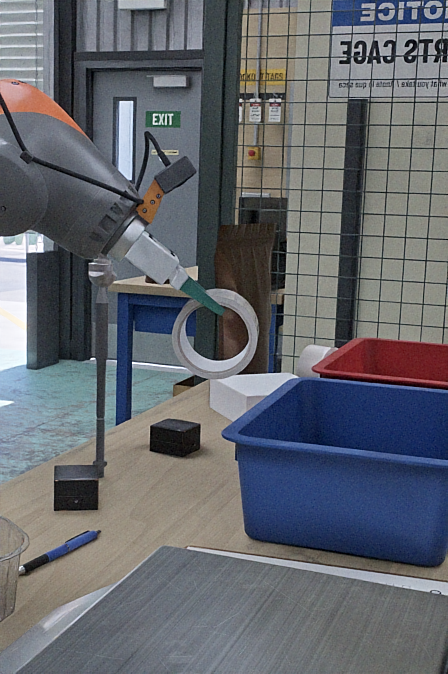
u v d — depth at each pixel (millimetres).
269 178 6004
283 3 5926
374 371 1662
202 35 6120
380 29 2090
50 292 6419
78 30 6421
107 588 716
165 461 1291
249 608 615
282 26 5838
